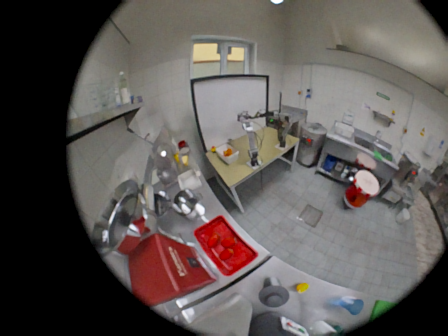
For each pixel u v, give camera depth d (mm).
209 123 1163
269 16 1055
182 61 693
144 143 639
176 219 350
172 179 566
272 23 1213
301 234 961
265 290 80
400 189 651
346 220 1000
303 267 541
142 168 457
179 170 684
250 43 1316
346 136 1379
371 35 903
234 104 1331
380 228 609
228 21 734
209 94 1015
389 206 828
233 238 346
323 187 1618
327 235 879
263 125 1931
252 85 1409
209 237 311
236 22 822
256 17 939
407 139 741
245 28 992
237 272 195
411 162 512
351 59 1071
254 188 1625
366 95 1196
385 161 860
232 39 1043
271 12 1001
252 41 1235
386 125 1073
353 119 1546
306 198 1458
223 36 874
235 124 1474
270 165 2119
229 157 1040
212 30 697
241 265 228
